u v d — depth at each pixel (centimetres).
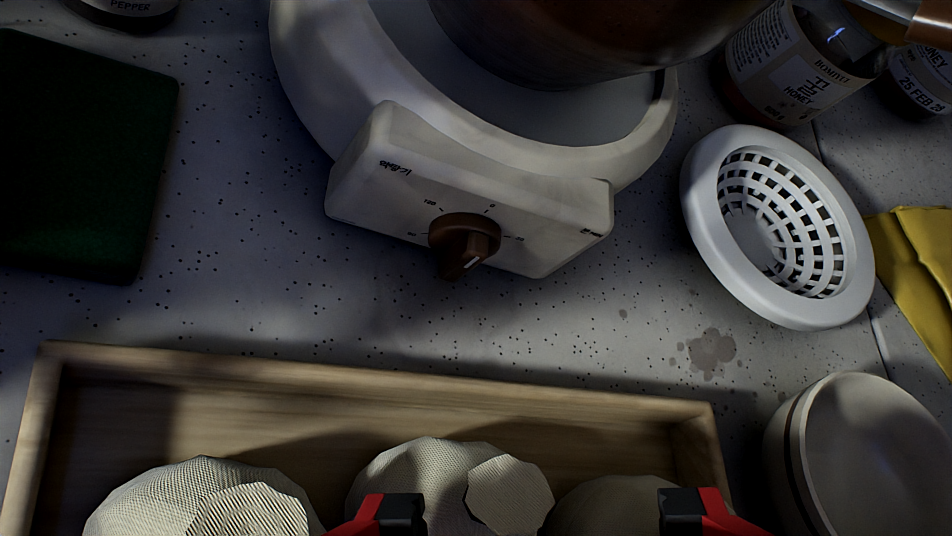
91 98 32.8
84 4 35.1
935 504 43.3
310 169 38.3
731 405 44.5
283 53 36.7
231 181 36.1
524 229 35.9
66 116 32.0
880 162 62.3
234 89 38.3
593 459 38.1
